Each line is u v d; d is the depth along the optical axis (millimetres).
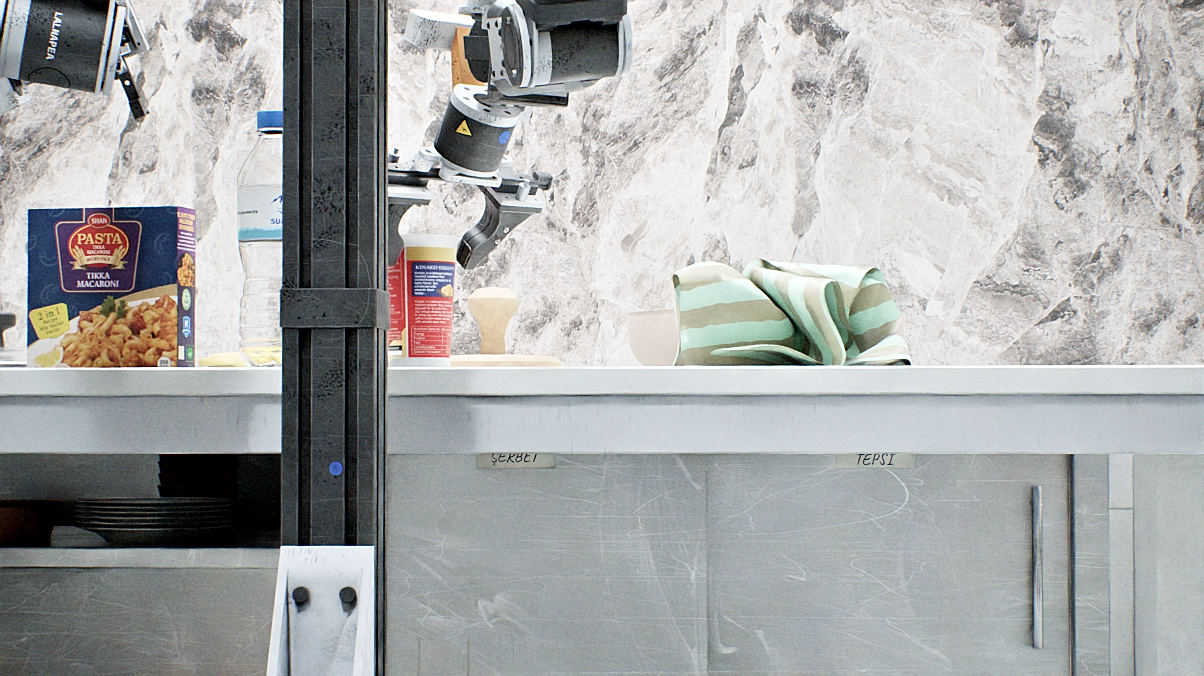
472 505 2901
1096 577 2847
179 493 3330
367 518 1633
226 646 3571
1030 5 2740
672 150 2763
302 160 1653
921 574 2882
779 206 2752
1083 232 2728
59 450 1944
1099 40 2733
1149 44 2729
